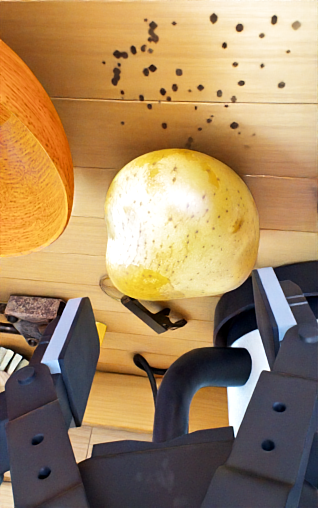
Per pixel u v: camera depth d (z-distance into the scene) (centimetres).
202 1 16.8
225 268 21.2
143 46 18.5
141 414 50.7
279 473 7.4
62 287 37.4
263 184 24.0
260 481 7.1
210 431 9.4
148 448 9.3
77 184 26.3
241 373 29.6
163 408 26.8
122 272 21.9
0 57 15.3
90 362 15.2
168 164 20.3
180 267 20.7
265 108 20.2
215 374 28.9
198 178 20.1
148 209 19.9
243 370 29.7
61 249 32.5
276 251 28.8
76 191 26.9
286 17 16.8
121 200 20.5
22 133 21.9
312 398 8.7
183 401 27.1
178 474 8.5
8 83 15.0
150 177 20.1
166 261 20.6
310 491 7.8
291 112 20.2
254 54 18.2
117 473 8.8
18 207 23.3
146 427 50.0
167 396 27.1
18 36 19.1
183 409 26.9
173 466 8.7
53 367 12.7
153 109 21.1
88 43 18.9
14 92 15.1
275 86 19.2
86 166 24.9
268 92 19.5
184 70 19.2
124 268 21.7
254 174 23.5
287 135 21.2
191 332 41.0
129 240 20.8
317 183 23.4
